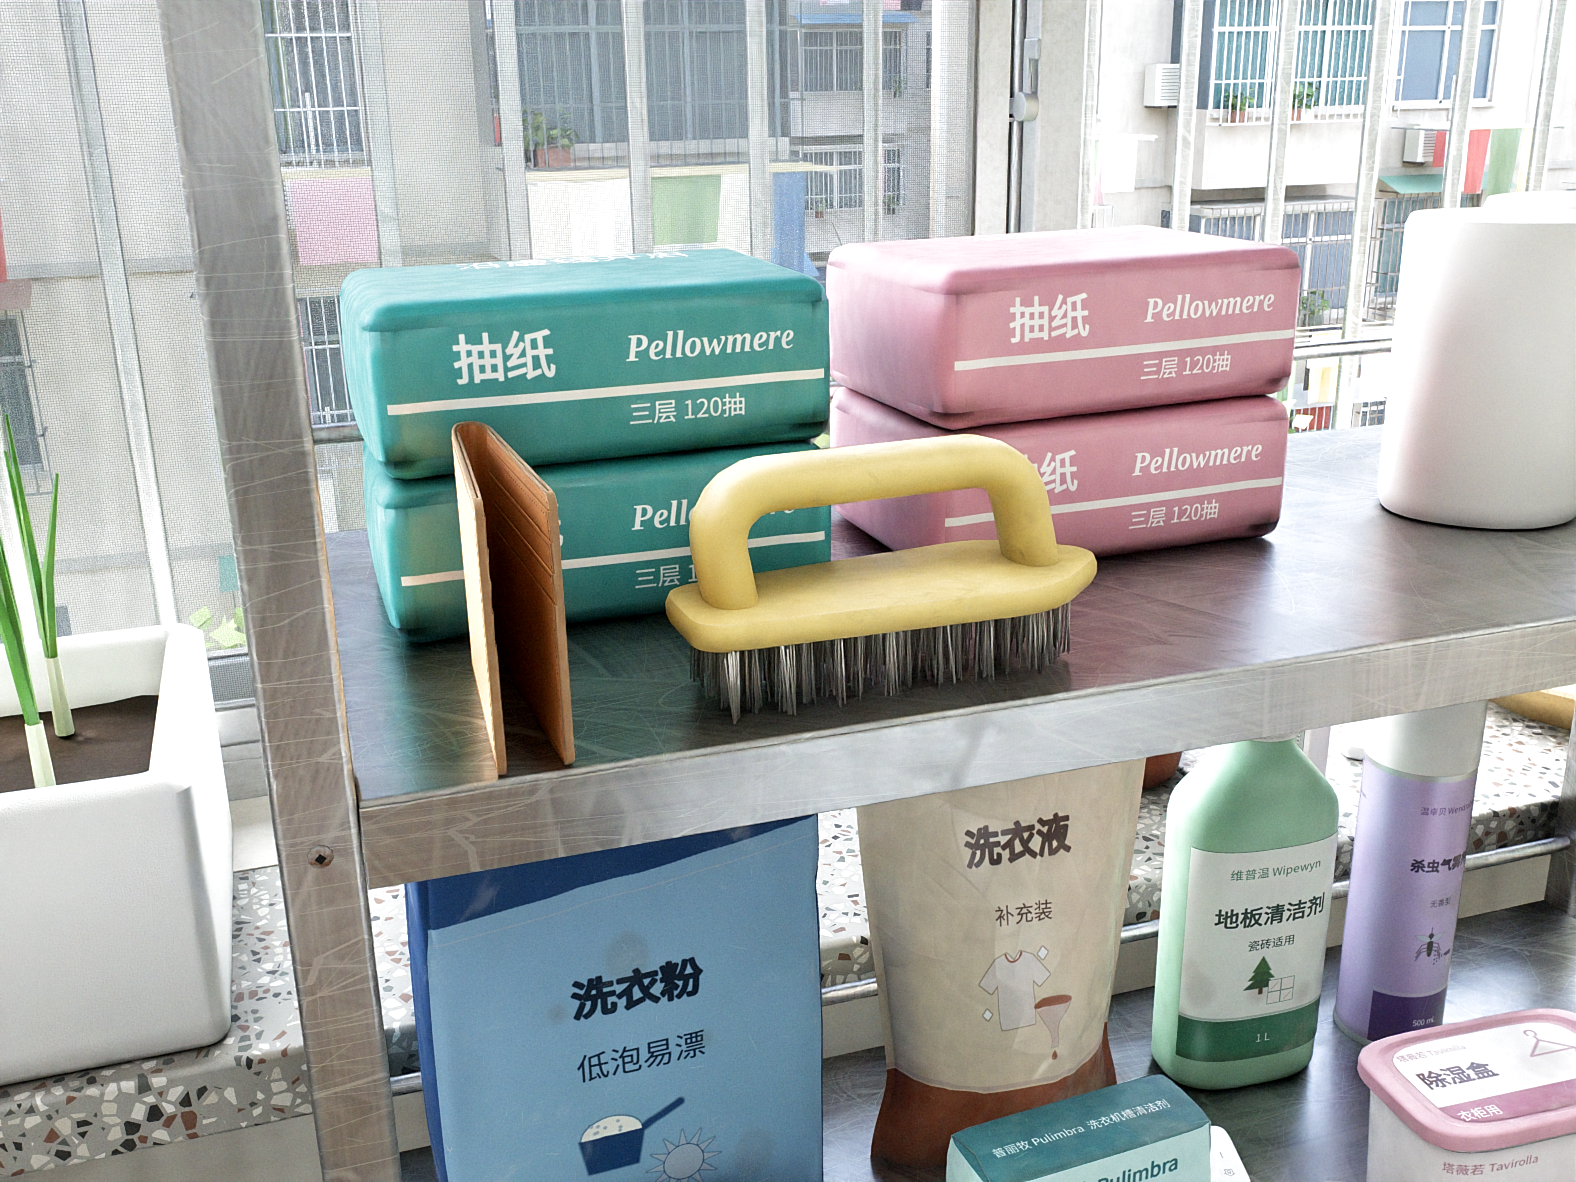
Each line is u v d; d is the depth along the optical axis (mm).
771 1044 766
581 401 578
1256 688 567
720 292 589
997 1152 648
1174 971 886
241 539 434
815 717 526
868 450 533
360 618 628
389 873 480
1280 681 570
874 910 808
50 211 971
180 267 1005
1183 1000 884
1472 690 601
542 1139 733
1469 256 684
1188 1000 882
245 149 404
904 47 1114
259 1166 1099
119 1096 814
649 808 502
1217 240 692
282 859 467
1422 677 591
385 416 558
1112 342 642
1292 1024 895
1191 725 563
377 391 555
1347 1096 895
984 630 550
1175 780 1131
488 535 567
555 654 480
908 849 790
